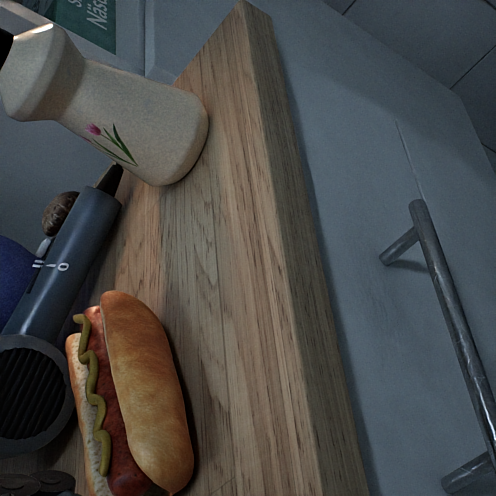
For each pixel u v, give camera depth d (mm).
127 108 510
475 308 561
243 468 372
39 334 568
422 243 481
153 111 518
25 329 564
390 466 386
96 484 389
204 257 483
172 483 383
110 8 860
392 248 504
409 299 504
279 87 537
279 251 417
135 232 586
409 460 399
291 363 372
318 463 332
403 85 1136
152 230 562
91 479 392
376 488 369
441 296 452
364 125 633
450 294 449
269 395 377
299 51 952
